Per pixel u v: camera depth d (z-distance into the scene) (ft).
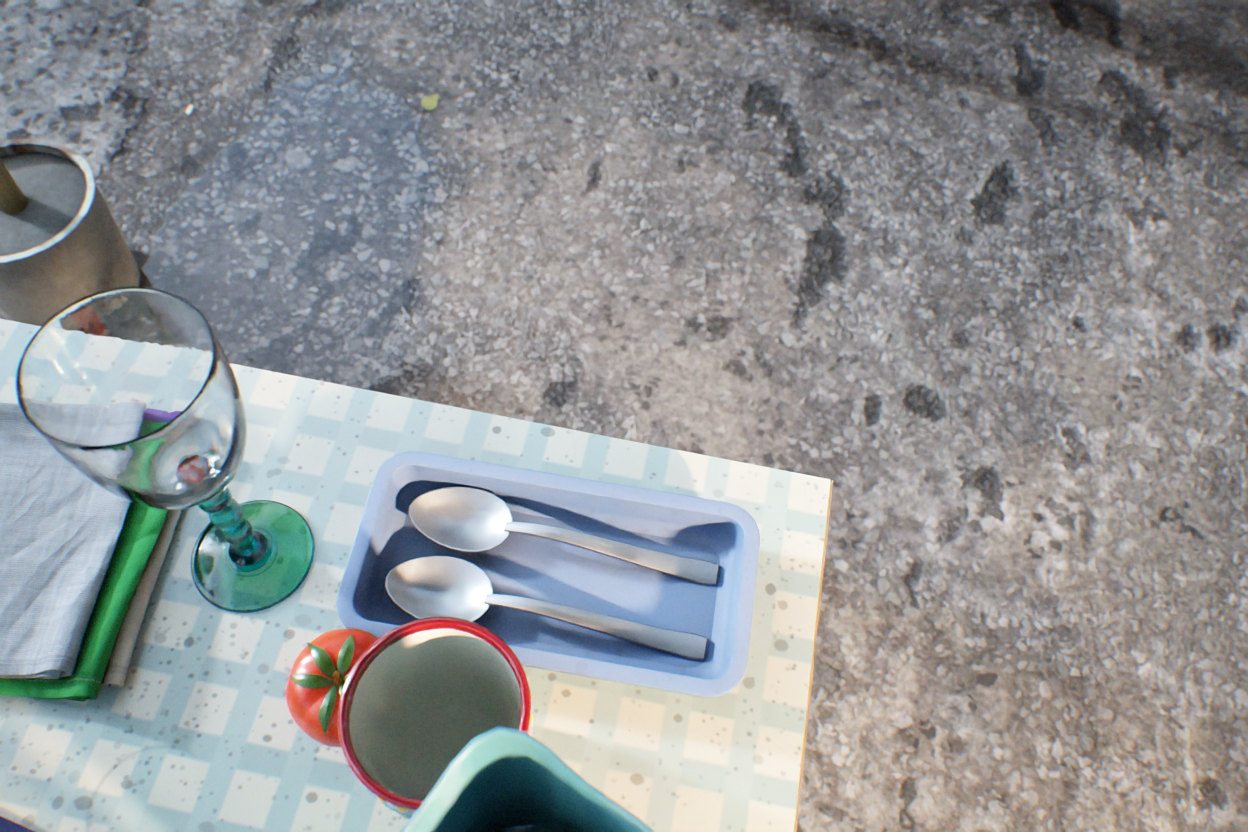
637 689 1.784
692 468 2.004
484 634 1.484
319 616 1.827
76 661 1.730
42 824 1.639
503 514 1.901
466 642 1.545
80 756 1.693
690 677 1.717
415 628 1.488
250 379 2.067
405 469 1.905
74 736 1.708
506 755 1.182
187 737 1.714
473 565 1.841
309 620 1.823
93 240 4.572
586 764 1.717
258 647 1.795
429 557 1.845
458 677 1.688
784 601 1.875
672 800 1.694
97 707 1.733
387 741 1.644
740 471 2.005
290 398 2.049
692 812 1.686
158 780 1.679
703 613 1.846
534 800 1.304
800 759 1.735
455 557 1.881
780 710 1.775
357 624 1.741
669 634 1.812
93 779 1.676
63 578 1.798
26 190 4.548
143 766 1.689
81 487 1.889
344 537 1.904
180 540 1.889
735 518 1.867
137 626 1.781
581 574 1.874
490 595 1.806
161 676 1.763
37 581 1.796
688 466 2.006
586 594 1.855
